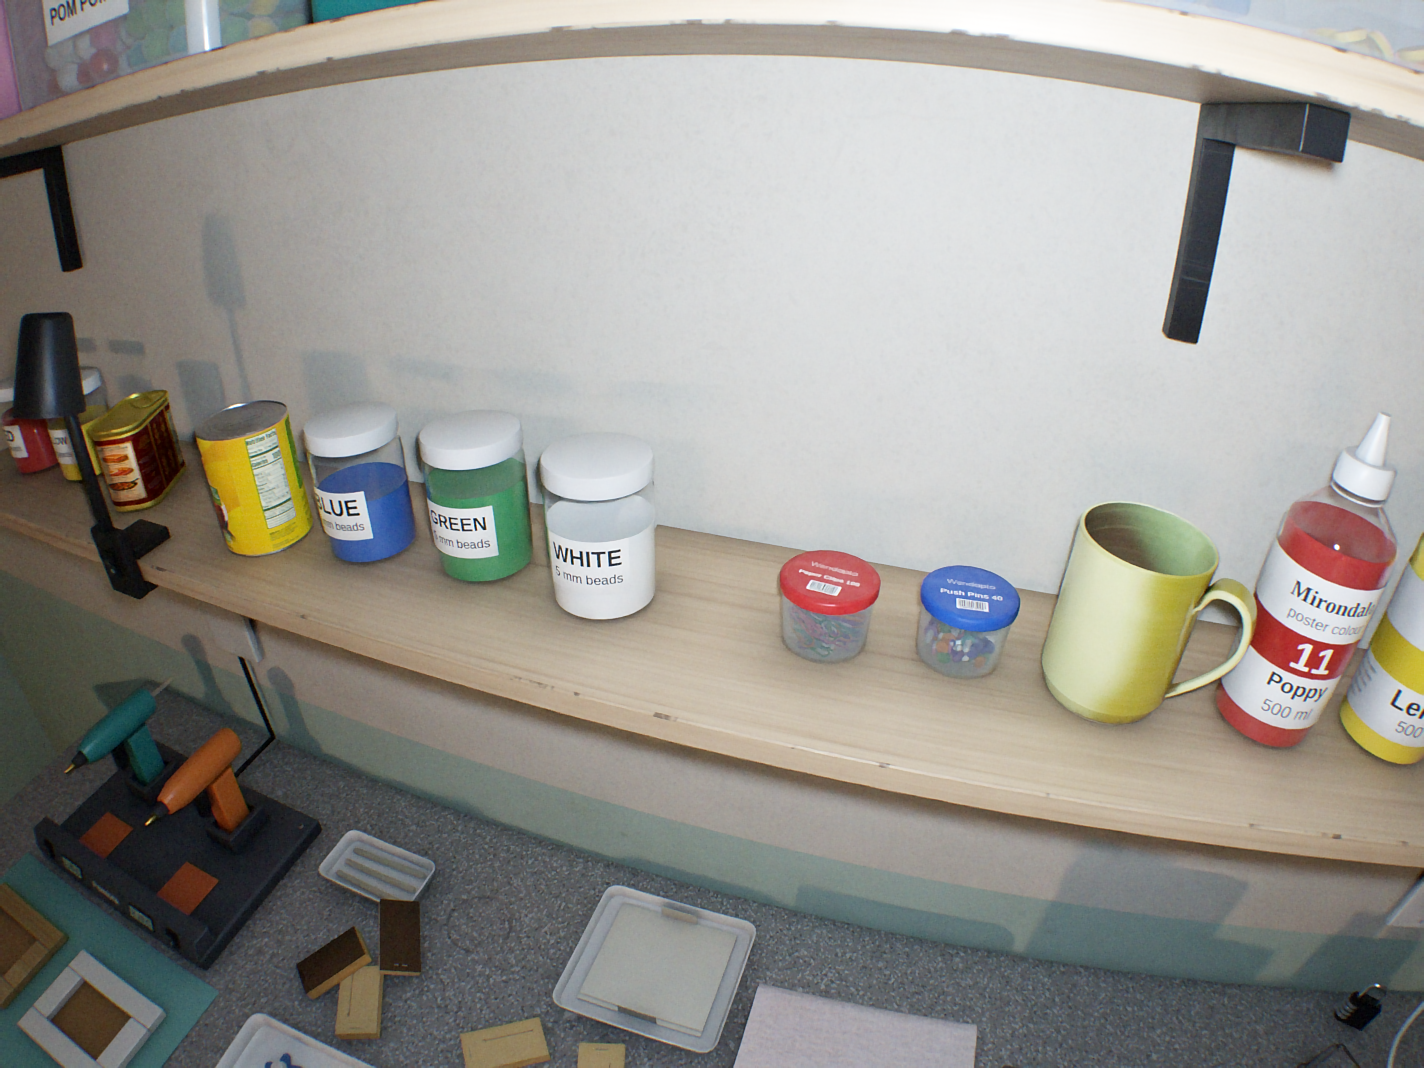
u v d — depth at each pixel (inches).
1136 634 15.47
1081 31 8.85
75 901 28.40
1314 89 8.09
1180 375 17.94
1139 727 16.85
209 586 20.90
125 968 26.14
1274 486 18.34
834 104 17.45
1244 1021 25.72
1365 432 16.79
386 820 35.51
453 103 20.03
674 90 18.34
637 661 18.87
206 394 28.67
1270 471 18.21
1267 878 24.51
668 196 19.78
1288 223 15.29
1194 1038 25.48
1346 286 15.40
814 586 18.52
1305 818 14.06
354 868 32.73
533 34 11.19
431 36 11.41
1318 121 9.09
